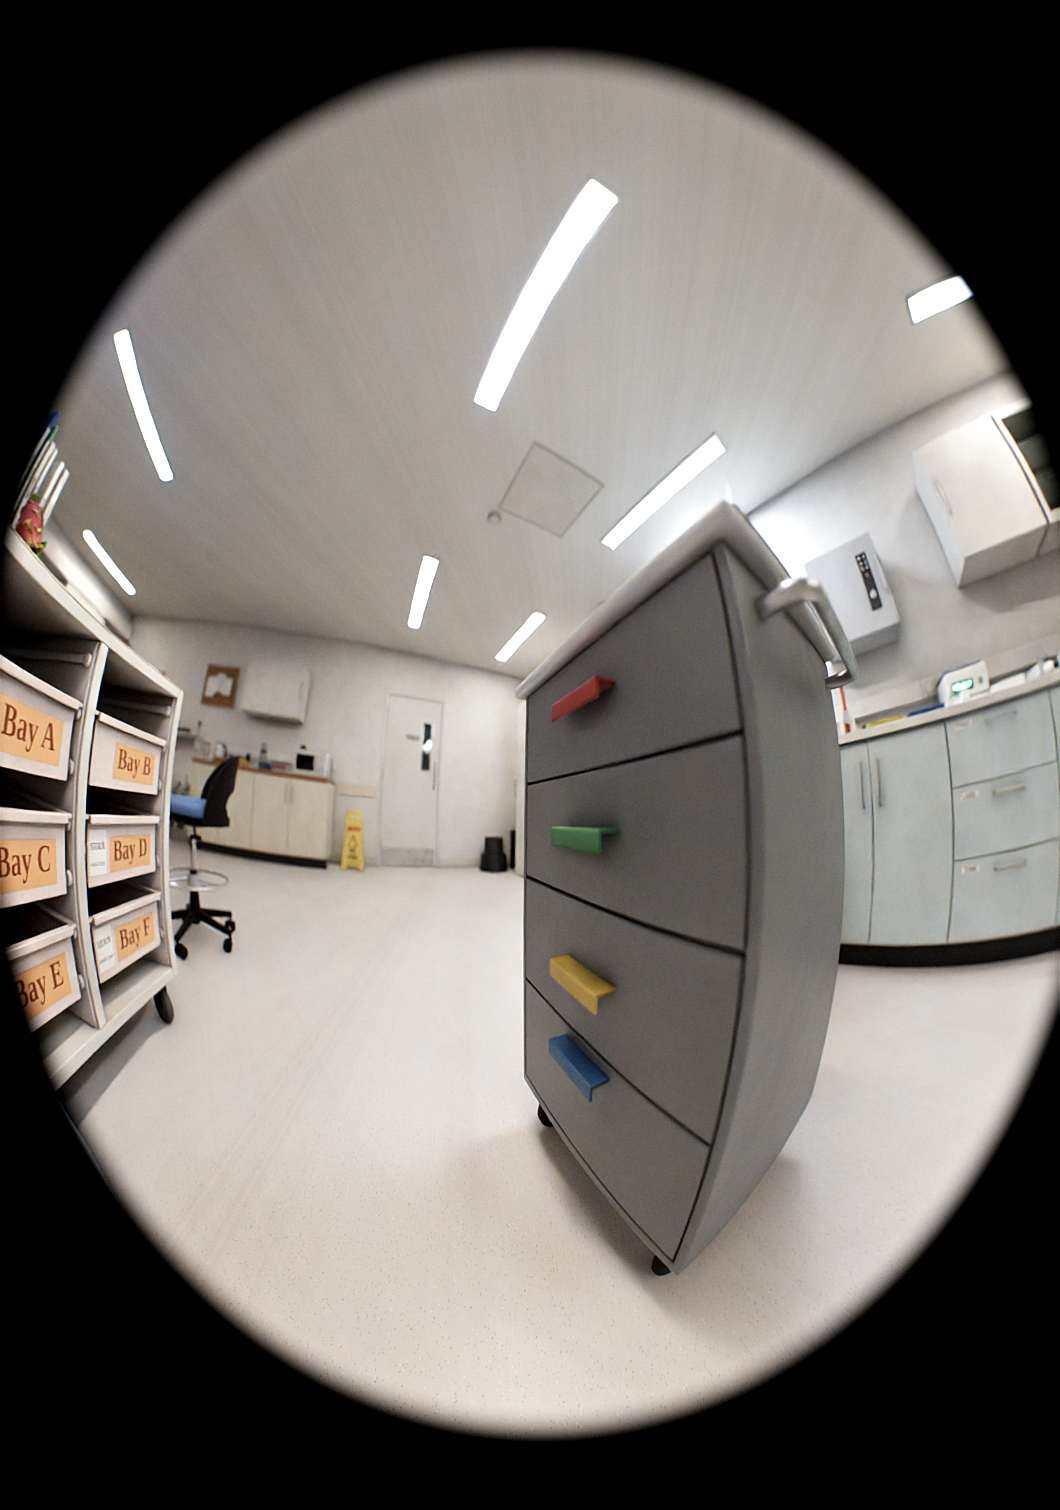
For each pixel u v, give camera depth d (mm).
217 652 2763
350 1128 394
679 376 1135
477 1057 763
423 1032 842
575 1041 407
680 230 435
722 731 257
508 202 411
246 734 2966
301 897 1892
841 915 361
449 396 1318
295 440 1266
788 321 605
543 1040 500
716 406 1234
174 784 2236
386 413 1330
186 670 2450
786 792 242
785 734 257
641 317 883
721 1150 157
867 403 701
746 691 234
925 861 559
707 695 274
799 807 258
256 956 923
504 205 422
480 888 3147
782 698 265
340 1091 489
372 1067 617
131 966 254
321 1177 244
